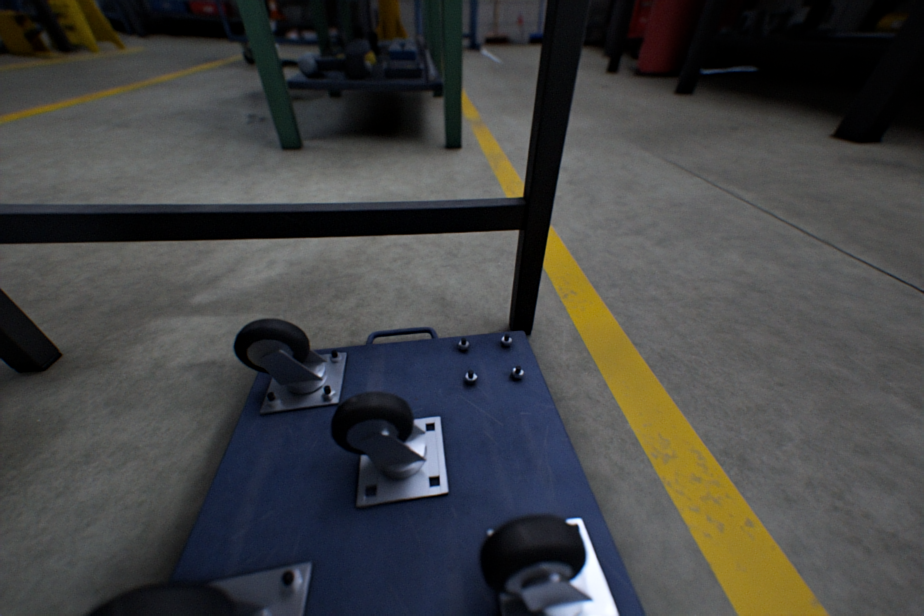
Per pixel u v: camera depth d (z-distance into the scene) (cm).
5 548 37.1
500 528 25.6
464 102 211.3
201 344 57.4
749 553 36.2
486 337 53.5
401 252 79.8
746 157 128.2
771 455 43.9
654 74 269.7
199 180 110.6
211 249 79.8
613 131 159.4
